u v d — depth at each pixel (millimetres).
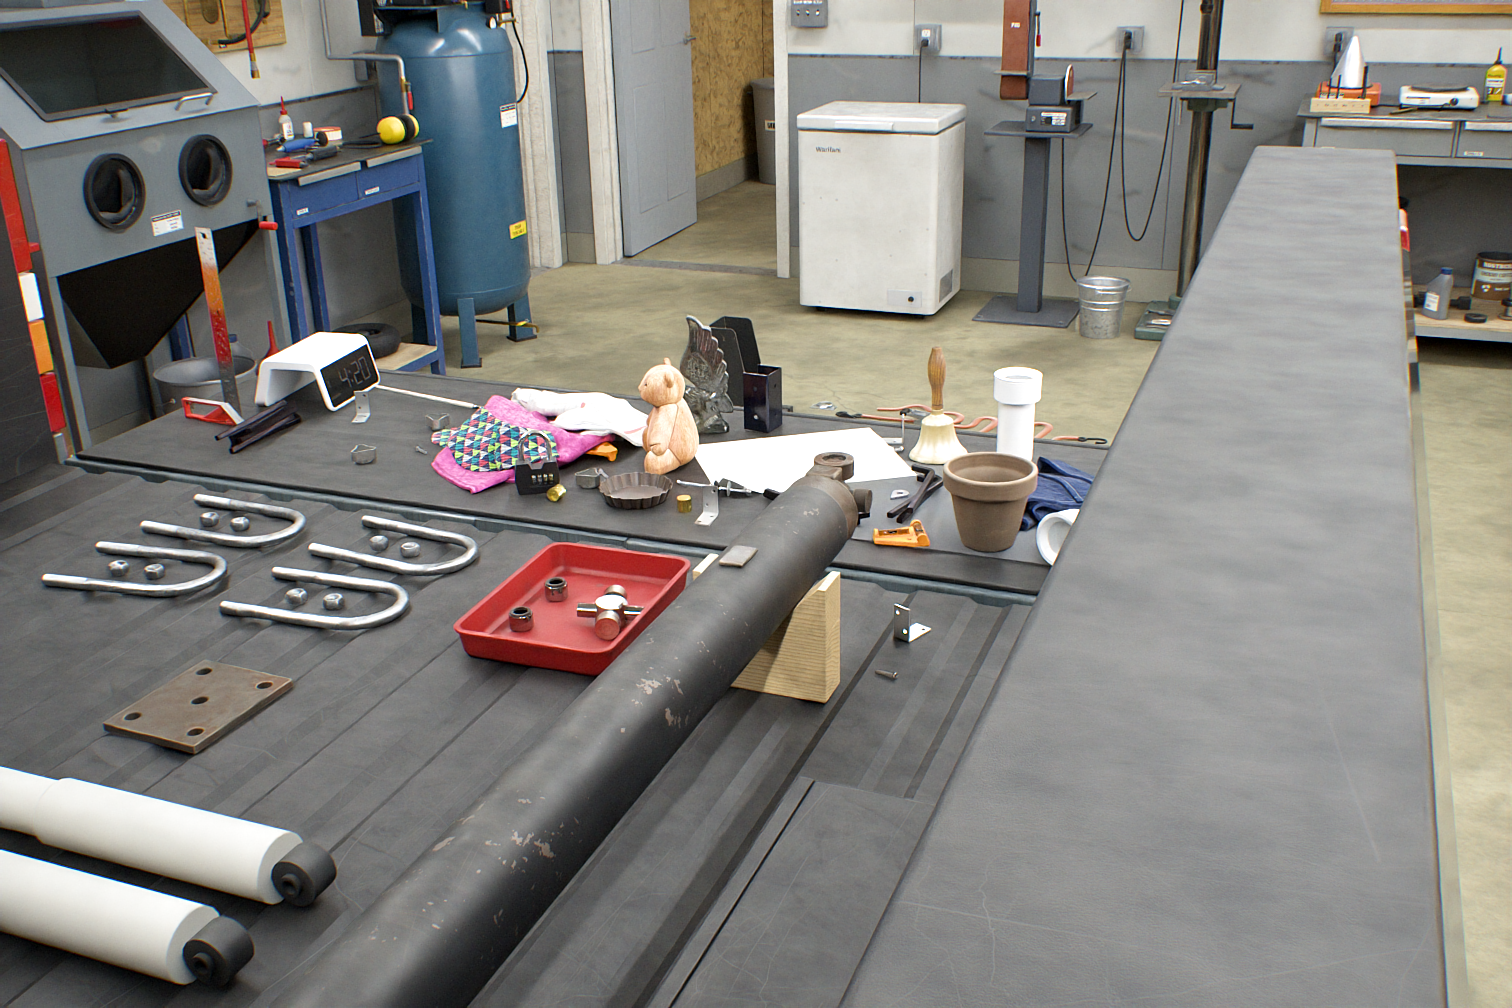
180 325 4841
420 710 1455
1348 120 5202
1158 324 5827
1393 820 378
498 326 6225
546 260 7220
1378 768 400
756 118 9171
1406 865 360
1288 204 1133
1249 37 5830
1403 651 462
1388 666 453
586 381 5471
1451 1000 386
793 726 1424
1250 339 790
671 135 7683
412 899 905
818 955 847
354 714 1464
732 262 7254
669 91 7596
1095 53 6066
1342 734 417
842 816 976
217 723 1422
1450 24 5557
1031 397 2012
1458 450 4601
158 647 1593
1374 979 323
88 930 1086
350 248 5709
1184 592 504
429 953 876
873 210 6016
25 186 3522
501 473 2022
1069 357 5625
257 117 4230
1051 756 409
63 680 1542
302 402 2387
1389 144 5212
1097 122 6163
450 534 1832
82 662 1579
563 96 7031
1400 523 555
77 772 1362
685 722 1177
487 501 1968
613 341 5971
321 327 5542
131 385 4739
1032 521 1834
